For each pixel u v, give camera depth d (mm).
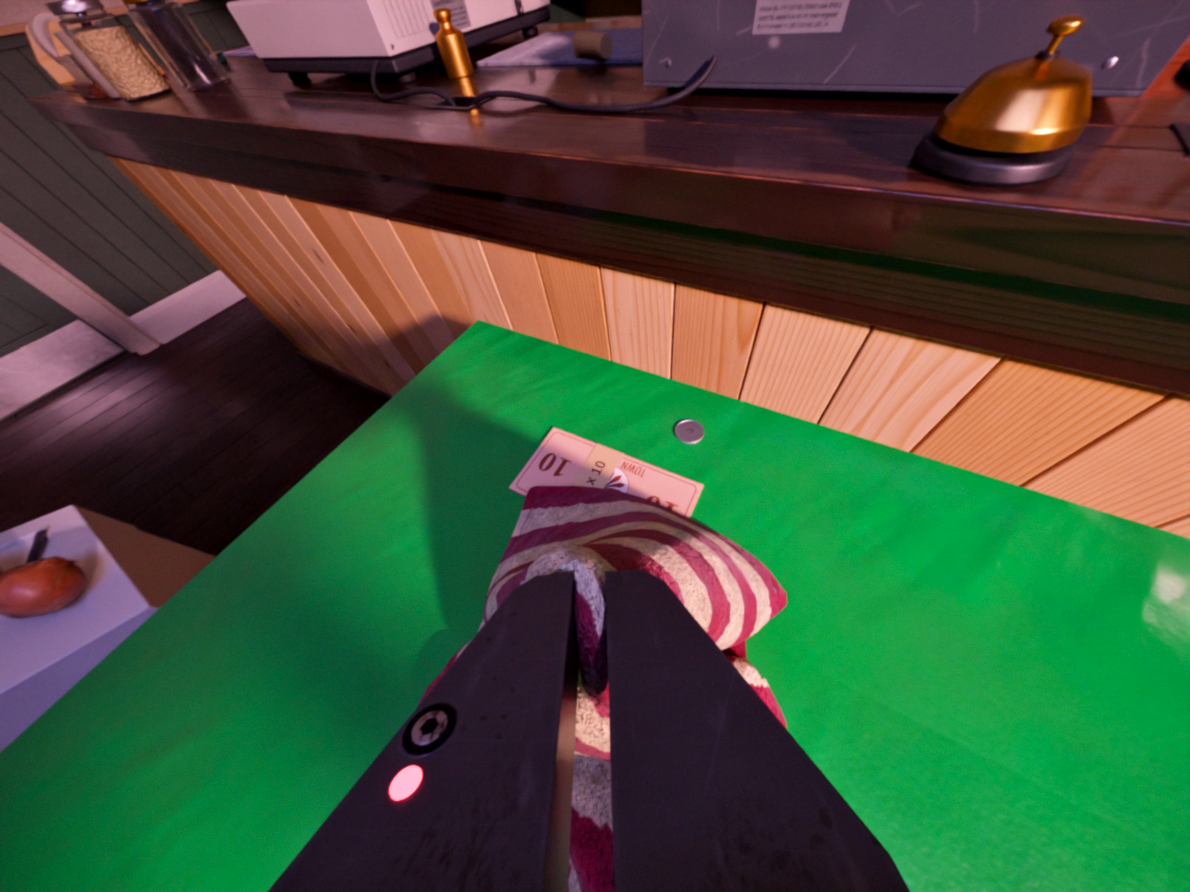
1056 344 271
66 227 1549
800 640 225
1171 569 228
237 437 1460
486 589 260
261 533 303
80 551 579
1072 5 254
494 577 238
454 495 307
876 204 247
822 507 272
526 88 487
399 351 990
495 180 386
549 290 520
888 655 216
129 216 1672
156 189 1005
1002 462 374
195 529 1231
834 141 293
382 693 229
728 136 321
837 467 289
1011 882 164
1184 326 233
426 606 257
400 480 321
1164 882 161
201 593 278
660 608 86
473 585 263
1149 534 241
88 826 206
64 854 200
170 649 257
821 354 386
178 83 806
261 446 1420
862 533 258
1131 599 221
